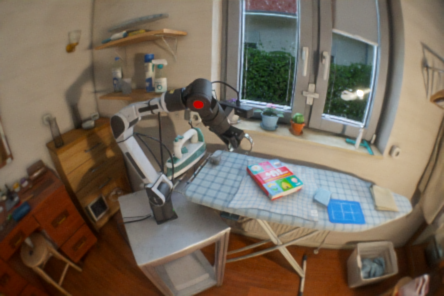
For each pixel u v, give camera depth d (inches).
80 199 41.74
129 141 21.02
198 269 35.82
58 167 37.79
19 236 15.57
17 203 19.53
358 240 41.34
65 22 29.99
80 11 33.11
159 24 34.79
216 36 34.87
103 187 51.40
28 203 22.14
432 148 20.50
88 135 42.83
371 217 19.12
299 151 37.41
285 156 39.15
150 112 18.02
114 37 31.43
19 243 14.88
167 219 25.51
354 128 34.65
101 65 46.17
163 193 23.35
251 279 40.74
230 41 36.80
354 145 33.22
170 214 25.61
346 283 32.23
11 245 12.14
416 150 23.87
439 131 17.47
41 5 17.90
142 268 18.54
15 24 12.59
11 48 15.32
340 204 22.78
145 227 23.78
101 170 50.08
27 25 17.14
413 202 27.94
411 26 13.08
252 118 44.25
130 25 33.25
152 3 32.45
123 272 38.83
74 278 30.34
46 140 36.21
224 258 29.49
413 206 28.22
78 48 39.41
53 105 36.80
